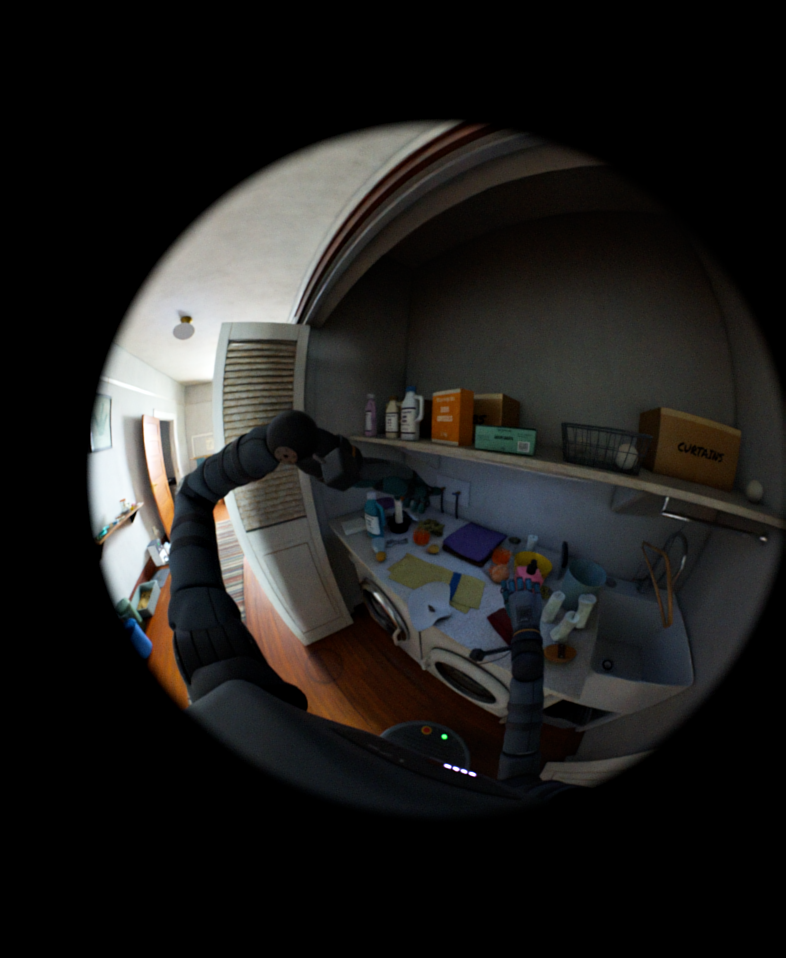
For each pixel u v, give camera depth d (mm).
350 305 830
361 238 224
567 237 359
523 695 150
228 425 474
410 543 906
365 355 1026
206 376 1730
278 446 146
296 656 689
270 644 679
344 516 1119
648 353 383
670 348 301
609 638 488
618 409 541
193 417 1914
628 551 562
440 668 623
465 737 357
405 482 269
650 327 332
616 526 604
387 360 1156
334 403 963
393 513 1109
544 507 833
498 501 998
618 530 597
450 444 635
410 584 638
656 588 249
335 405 970
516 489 919
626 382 490
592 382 589
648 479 271
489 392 918
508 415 711
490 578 677
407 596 582
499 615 483
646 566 492
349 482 133
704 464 212
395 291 1013
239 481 156
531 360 740
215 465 135
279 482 700
